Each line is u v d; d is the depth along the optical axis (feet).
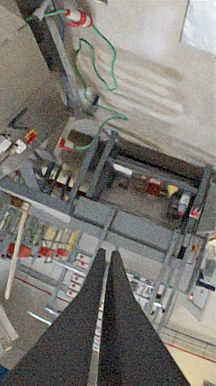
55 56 5.188
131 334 0.238
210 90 5.657
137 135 9.447
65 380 0.186
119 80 6.688
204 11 1.222
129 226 9.049
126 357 0.214
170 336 50.273
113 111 8.344
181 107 6.743
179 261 8.579
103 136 10.796
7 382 0.176
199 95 5.982
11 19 3.647
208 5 1.182
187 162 9.931
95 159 14.370
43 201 9.447
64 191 19.609
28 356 0.199
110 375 0.240
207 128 7.169
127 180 10.771
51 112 5.580
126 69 6.146
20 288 56.054
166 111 7.215
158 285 8.344
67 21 5.292
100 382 0.286
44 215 17.622
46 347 0.210
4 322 6.149
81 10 4.864
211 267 43.328
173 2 3.975
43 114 5.416
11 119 4.772
